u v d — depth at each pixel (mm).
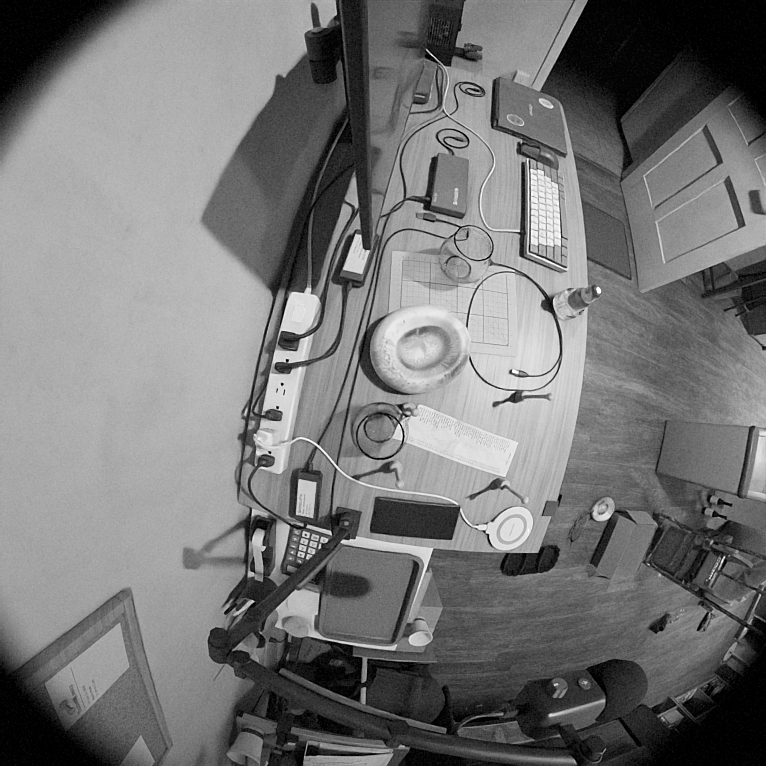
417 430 498
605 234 1264
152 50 88
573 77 1340
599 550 1183
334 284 508
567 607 1191
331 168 518
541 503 493
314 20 231
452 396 501
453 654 1186
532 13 511
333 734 443
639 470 1220
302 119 371
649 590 1183
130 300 191
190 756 213
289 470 497
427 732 100
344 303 498
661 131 880
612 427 1231
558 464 496
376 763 391
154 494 261
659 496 1212
